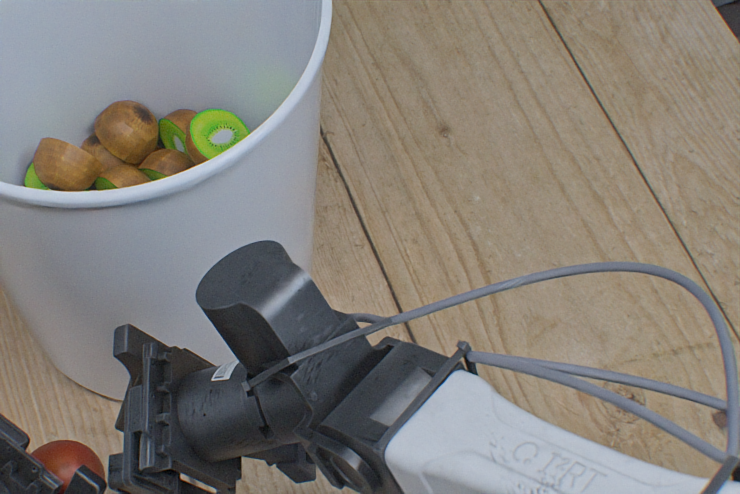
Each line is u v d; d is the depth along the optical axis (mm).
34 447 1001
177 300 834
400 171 1126
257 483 983
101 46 993
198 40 988
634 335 1041
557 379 586
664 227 1092
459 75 1179
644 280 1066
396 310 1056
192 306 850
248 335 665
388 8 1222
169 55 1012
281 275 653
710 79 1171
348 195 1115
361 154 1136
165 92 1054
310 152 827
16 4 912
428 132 1147
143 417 713
